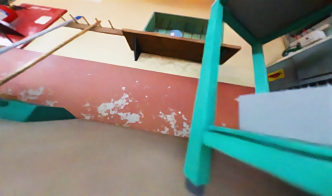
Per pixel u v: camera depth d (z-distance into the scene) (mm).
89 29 817
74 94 634
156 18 1093
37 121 360
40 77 671
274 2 323
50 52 614
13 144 184
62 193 107
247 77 743
